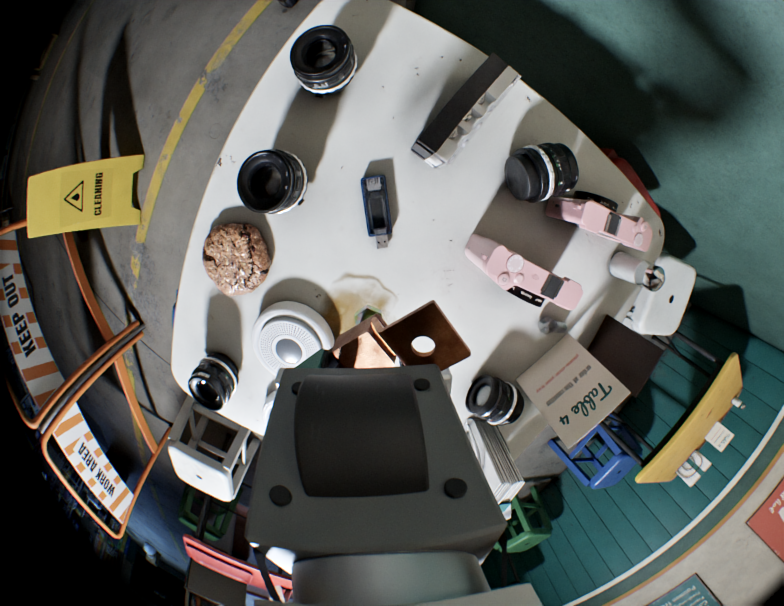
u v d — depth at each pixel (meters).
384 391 0.071
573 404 0.313
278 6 0.665
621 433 1.373
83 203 0.375
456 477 0.064
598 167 0.334
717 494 0.702
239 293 0.260
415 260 0.312
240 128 0.231
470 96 0.211
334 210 0.279
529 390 0.362
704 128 0.450
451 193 0.302
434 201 0.300
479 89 0.211
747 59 0.211
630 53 0.432
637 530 0.945
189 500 0.744
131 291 0.762
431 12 0.674
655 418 1.377
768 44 0.144
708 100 0.374
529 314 0.363
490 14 0.573
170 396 0.918
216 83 0.695
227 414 0.303
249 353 0.292
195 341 0.269
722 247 0.773
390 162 0.280
